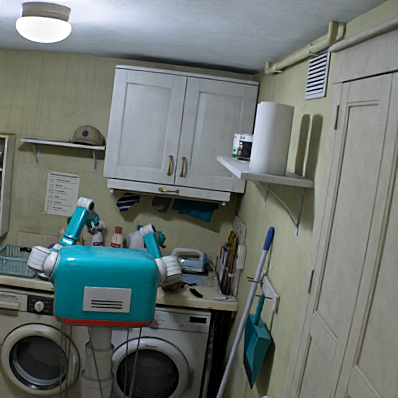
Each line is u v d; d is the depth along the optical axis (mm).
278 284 1956
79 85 3186
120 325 2140
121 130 2933
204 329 2819
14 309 2751
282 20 1560
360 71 1242
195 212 3203
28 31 1667
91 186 3291
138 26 1979
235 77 3227
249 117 2954
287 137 1665
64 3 1647
